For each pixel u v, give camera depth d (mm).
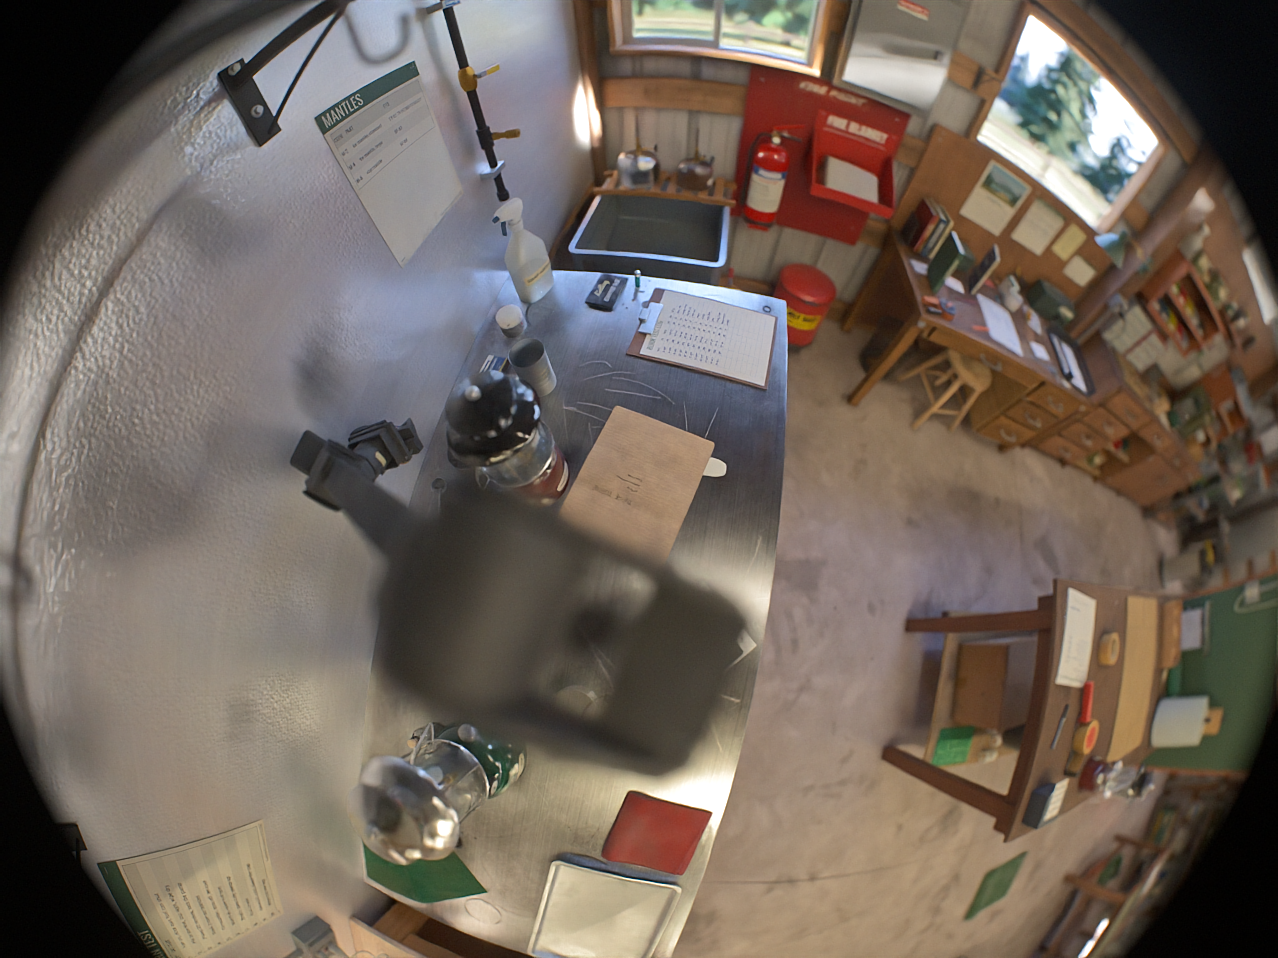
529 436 485
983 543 1516
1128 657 483
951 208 987
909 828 1087
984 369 1331
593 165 1215
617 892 468
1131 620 523
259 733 309
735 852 1150
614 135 1183
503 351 828
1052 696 524
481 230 723
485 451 470
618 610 651
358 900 382
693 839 505
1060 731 472
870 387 1586
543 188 926
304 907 224
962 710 1016
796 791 1233
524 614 117
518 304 875
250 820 223
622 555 127
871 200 997
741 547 678
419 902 429
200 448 244
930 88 508
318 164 264
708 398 772
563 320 850
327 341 423
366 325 495
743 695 598
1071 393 959
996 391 1364
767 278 1845
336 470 308
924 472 1647
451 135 481
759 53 676
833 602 1484
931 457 1671
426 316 646
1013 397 1234
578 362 809
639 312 849
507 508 131
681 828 514
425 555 114
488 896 456
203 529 258
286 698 383
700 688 126
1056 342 1004
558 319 851
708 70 823
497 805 536
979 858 903
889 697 1333
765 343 807
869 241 1363
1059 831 768
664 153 1246
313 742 425
